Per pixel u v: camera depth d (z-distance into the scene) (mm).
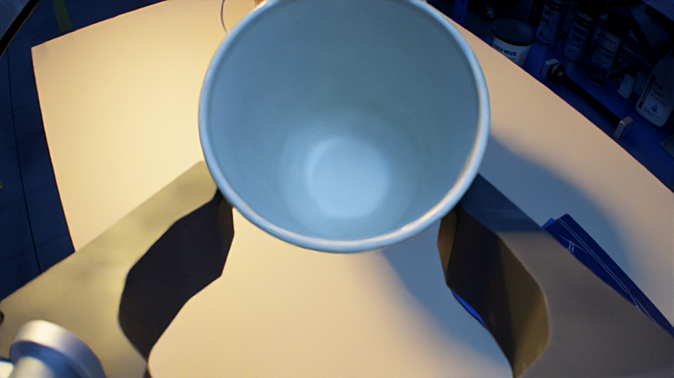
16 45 2140
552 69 1085
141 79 731
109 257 101
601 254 535
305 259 525
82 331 82
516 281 108
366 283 507
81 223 541
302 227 179
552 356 81
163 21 854
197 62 763
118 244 105
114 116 671
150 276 107
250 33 133
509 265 110
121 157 616
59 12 2355
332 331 470
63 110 679
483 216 121
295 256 527
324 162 205
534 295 101
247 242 536
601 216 579
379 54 158
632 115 1054
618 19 992
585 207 588
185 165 610
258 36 137
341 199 201
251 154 159
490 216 121
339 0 136
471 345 462
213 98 128
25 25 2278
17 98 1843
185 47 793
